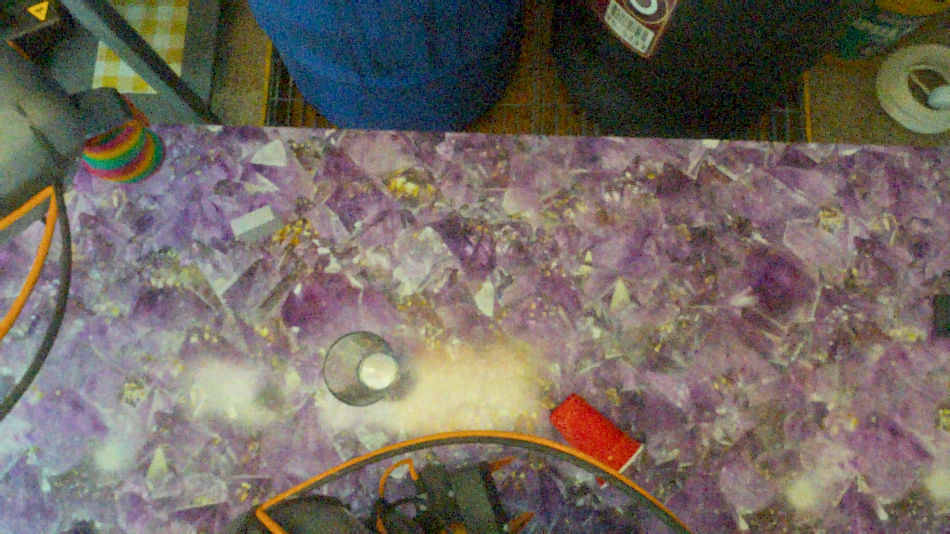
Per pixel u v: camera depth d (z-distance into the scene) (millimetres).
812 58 1158
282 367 886
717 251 915
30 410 875
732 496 854
